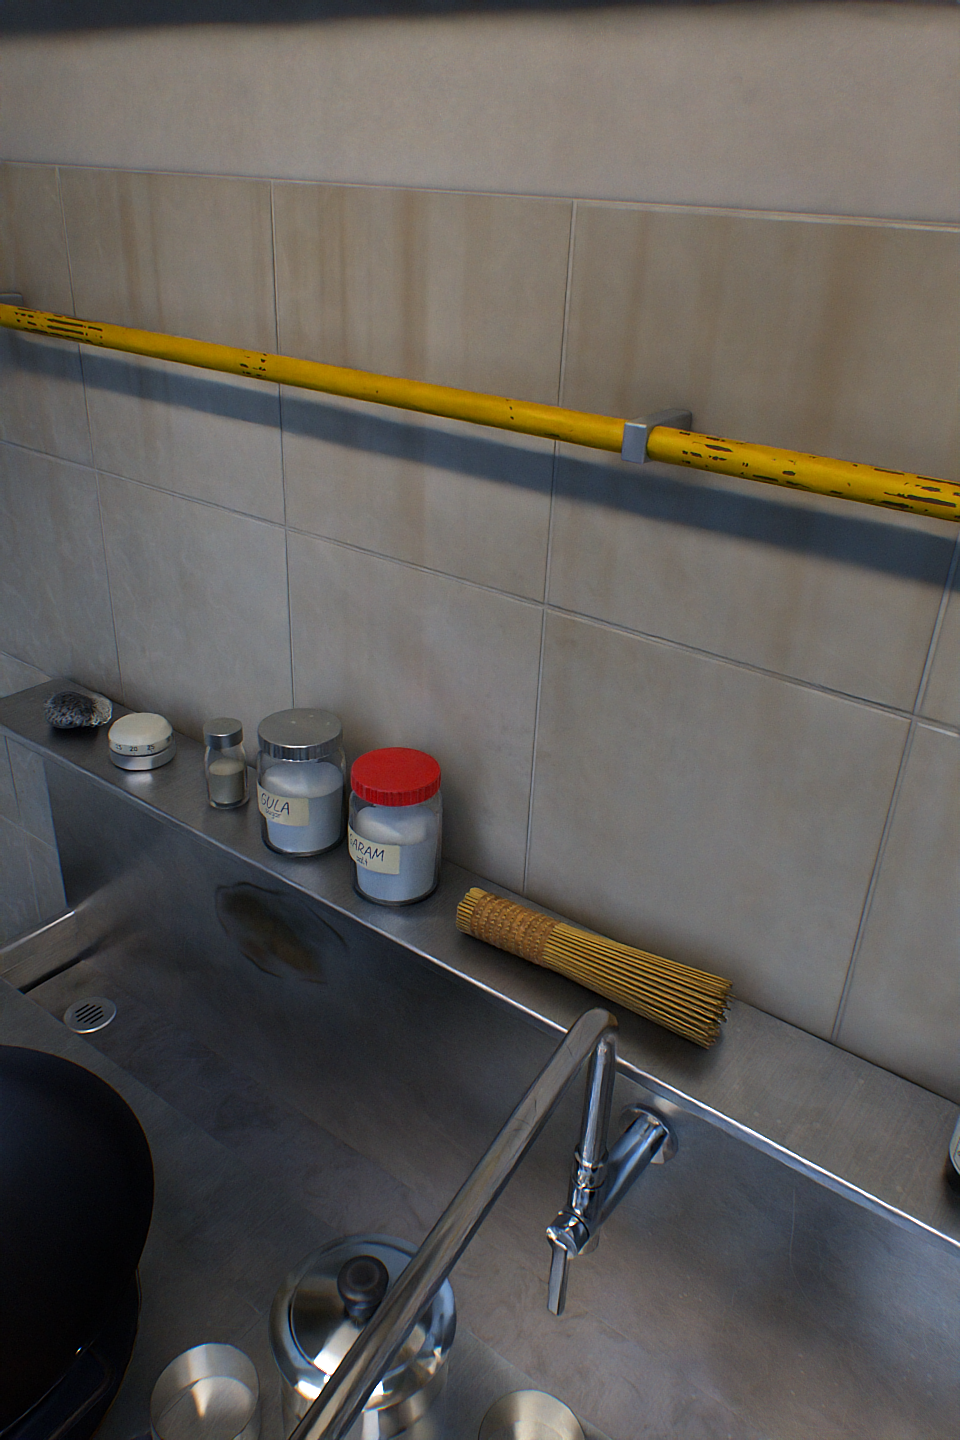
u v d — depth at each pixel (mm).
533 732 934
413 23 774
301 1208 1127
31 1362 907
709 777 839
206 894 1259
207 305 992
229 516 1078
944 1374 838
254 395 996
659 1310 1022
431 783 938
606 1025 735
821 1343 907
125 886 1373
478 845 1025
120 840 1339
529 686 918
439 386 801
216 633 1158
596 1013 736
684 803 862
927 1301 823
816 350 678
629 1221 1003
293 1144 1260
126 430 1130
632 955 862
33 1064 1097
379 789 921
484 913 921
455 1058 1078
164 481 1121
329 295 901
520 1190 1089
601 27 694
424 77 783
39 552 1317
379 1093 1184
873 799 762
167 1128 1211
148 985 1431
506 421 765
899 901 778
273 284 935
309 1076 1262
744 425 723
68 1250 1000
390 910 975
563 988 892
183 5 894
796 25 627
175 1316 1017
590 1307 1087
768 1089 803
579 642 870
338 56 821
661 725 849
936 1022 794
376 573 981
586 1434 938
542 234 764
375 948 1095
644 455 707
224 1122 1285
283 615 1080
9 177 1100
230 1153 1185
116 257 1045
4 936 1806
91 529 1232
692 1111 794
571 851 955
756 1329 950
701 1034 835
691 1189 938
